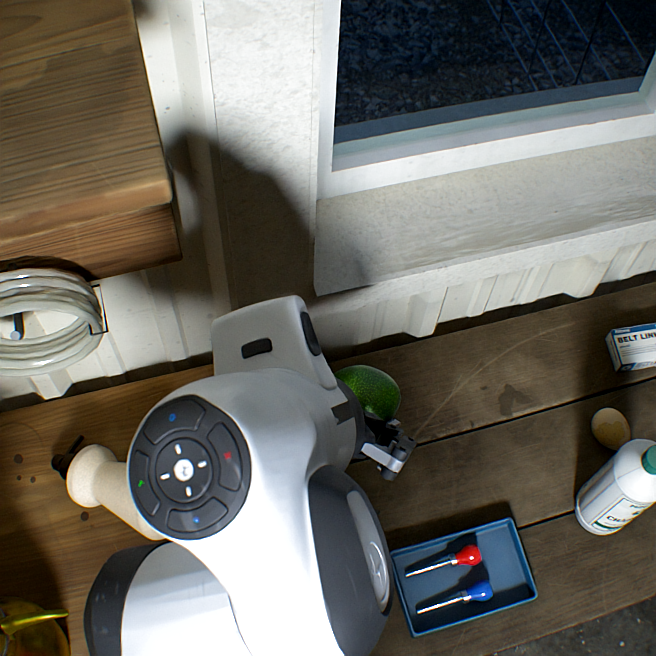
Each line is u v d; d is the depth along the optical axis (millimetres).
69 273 736
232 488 415
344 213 947
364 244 930
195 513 418
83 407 982
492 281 1067
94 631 473
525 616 952
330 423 530
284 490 439
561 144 981
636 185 977
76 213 422
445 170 969
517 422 1060
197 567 471
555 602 959
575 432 1055
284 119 667
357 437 613
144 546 515
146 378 1055
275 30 580
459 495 1017
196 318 958
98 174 421
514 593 961
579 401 1075
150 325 944
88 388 1037
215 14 553
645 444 873
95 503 896
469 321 1156
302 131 686
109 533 917
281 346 566
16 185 417
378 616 458
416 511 1007
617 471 871
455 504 1012
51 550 905
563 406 1071
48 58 456
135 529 920
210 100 633
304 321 574
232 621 450
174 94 644
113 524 921
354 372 743
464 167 973
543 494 1018
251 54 595
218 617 452
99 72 451
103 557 904
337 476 483
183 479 425
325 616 439
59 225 426
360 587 448
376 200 956
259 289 889
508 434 1053
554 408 1072
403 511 1007
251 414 436
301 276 889
